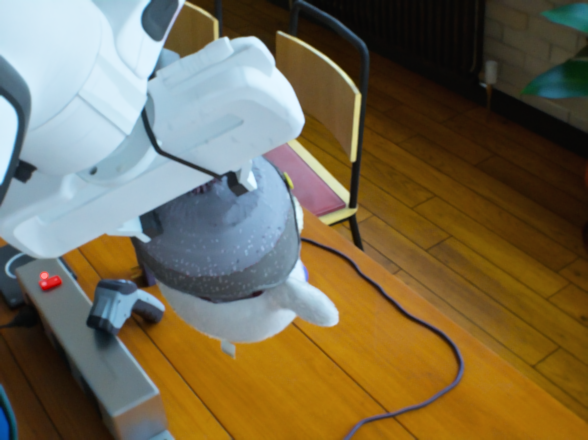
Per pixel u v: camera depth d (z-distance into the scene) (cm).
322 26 392.0
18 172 42.1
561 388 203.4
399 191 278.3
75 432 110.6
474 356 115.9
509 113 308.1
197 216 56.8
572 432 103.5
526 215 261.8
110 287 113.6
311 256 137.1
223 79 45.0
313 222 144.6
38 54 36.1
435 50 320.7
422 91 333.6
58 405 114.8
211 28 220.1
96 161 42.3
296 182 204.1
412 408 108.9
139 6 41.8
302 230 143.0
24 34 34.7
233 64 45.1
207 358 120.1
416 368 115.1
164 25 43.8
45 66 36.8
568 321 222.1
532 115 298.1
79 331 115.6
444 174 284.3
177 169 49.5
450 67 308.7
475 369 113.9
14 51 34.6
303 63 202.9
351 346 119.7
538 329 220.8
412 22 314.1
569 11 225.2
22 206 47.1
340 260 135.6
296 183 203.7
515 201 268.3
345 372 115.9
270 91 46.2
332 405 111.0
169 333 125.0
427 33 320.7
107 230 53.0
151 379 117.6
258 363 118.5
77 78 38.2
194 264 58.5
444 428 106.2
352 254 136.6
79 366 110.1
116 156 46.9
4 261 141.5
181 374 118.0
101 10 41.8
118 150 46.7
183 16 233.2
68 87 38.0
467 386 111.6
